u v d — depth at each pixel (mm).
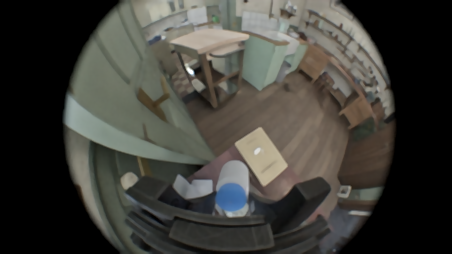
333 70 1196
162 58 1359
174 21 1693
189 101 1447
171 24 1734
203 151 540
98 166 81
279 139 1162
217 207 234
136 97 127
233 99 1432
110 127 51
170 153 185
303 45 1013
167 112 301
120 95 78
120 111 72
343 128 1170
